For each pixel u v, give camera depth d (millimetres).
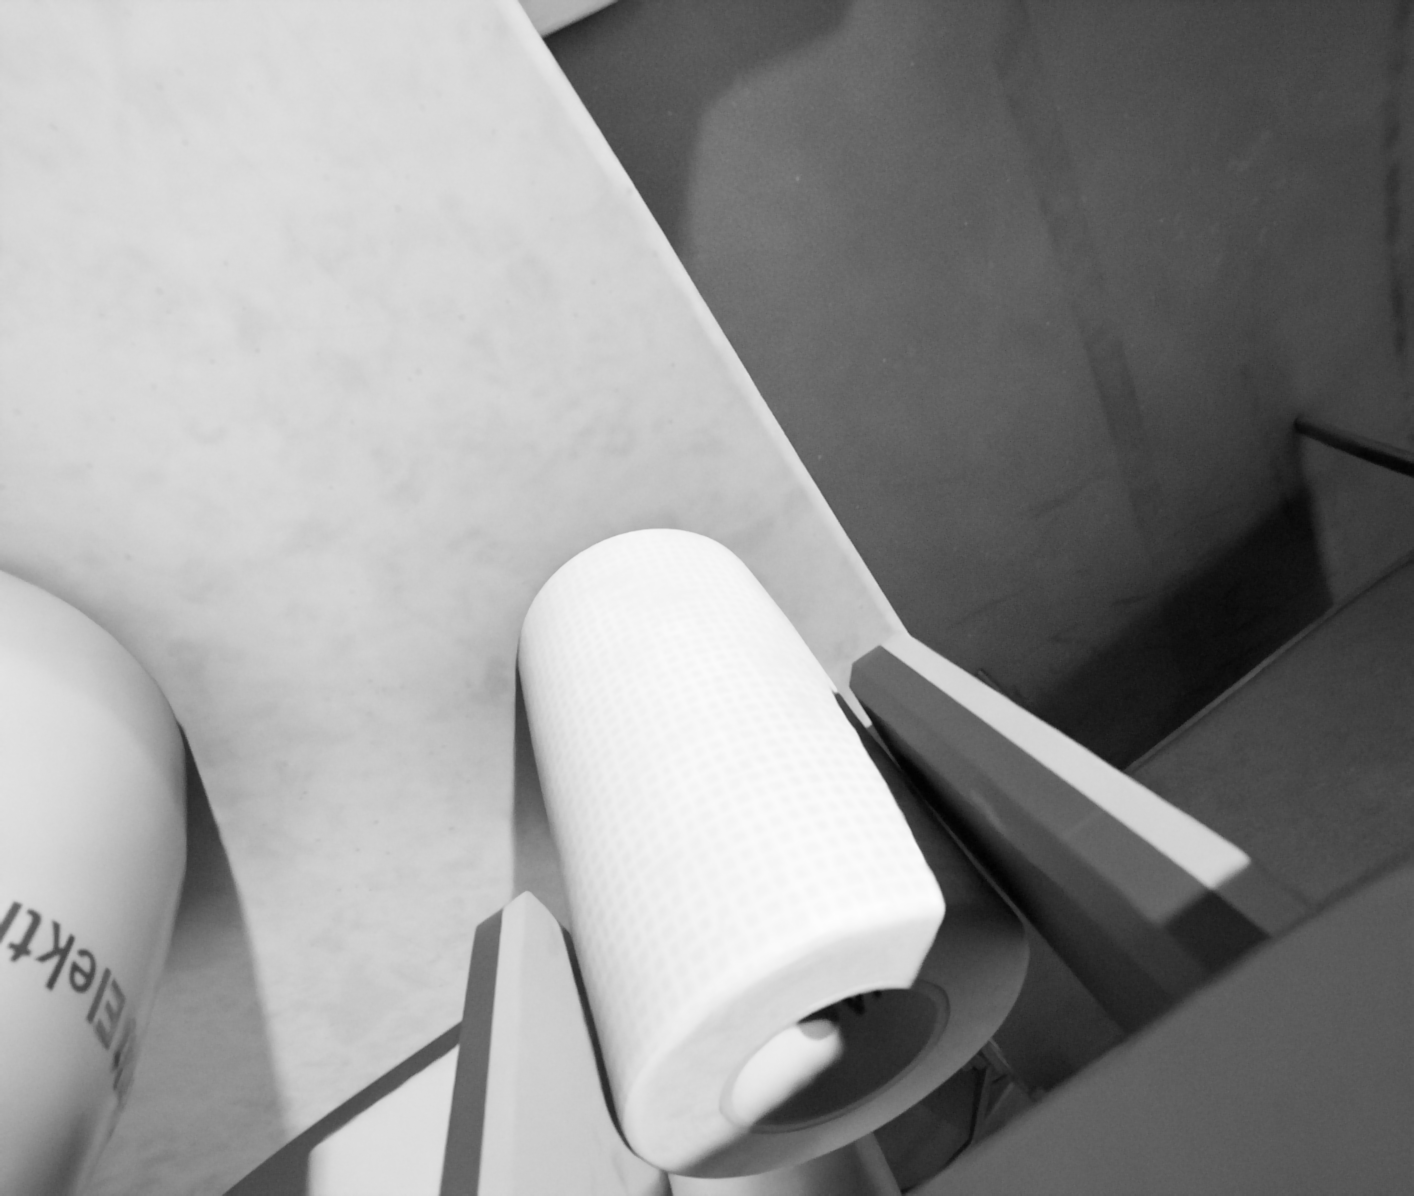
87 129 85
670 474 126
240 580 114
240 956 149
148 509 105
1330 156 1050
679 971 71
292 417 105
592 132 100
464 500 118
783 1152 86
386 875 150
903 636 95
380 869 149
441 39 90
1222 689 1612
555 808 99
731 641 102
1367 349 1253
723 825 78
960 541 1193
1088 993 2166
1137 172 976
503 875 160
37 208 87
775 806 78
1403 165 1093
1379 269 1176
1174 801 1035
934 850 77
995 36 844
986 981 80
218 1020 156
